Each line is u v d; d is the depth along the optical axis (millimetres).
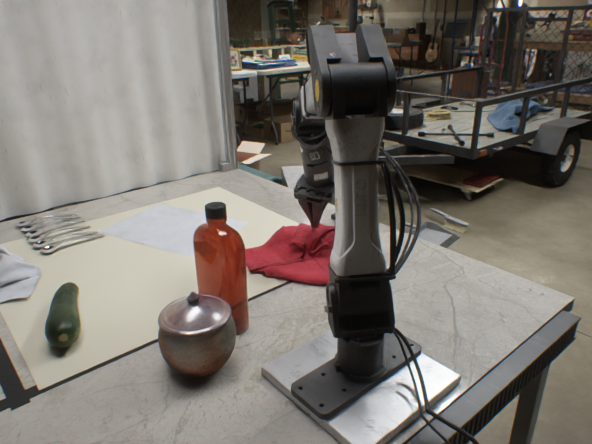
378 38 594
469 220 3025
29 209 1269
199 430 596
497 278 920
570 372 1745
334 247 638
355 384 632
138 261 1010
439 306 837
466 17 10138
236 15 7323
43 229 1145
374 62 577
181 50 1406
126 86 1333
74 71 1235
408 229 2917
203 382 674
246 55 5319
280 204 1301
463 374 679
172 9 1355
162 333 659
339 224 615
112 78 1308
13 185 1232
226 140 1569
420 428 595
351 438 564
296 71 4648
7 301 876
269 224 1175
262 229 1148
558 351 784
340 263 604
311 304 850
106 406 636
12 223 1215
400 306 839
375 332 623
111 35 1271
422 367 674
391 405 610
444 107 4217
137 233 1139
